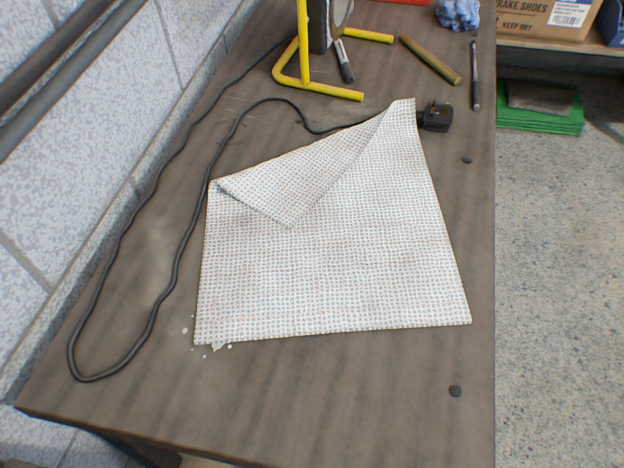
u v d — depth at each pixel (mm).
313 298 603
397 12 1040
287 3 1069
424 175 733
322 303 599
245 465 508
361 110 837
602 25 1798
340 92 848
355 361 555
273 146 782
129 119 744
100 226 717
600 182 1984
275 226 675
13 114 528
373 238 660
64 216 635
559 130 2162
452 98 855
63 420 527
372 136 765
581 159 2068
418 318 585
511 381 1476
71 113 616
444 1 993
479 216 687
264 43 971
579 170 2028
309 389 536
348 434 506
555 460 1338
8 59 511
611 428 1390
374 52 947
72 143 627
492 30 991
